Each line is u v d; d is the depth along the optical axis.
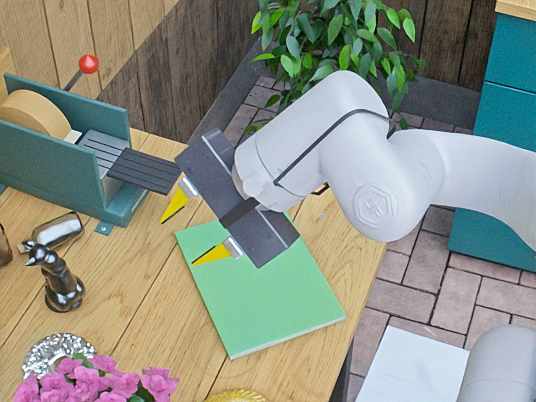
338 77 0.724
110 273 1.125
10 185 1.219
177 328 1.068
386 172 0.694
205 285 1.117
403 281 2.251
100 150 1.184
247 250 0.773
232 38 2.528
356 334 2.102
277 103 2.773
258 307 1.098
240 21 2.564
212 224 1.204
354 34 1.904
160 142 1.338
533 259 2.180
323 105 0.713
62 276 1.035
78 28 1.624
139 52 1.921
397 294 2.216
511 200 0.749
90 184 1.146
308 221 1.241
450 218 2.447
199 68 2.325
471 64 2.604
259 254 0.773
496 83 1.874
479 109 1.925
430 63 2.646
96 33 1.702
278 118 0.745
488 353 0.854
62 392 0.716
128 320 1.068
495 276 2.289
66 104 1.202
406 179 0.695
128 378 0.763
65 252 1.145
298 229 1.227
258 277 1.138
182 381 1.006
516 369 0.828
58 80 1.599
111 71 1.809
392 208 0.687
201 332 1.068
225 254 0.792
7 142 1.151
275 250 0.767
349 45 1.876
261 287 1.125
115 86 1.839
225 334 1.059
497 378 0.821
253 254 0.774
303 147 0.719
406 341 1.200
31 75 1.489
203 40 2.304
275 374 1.030
